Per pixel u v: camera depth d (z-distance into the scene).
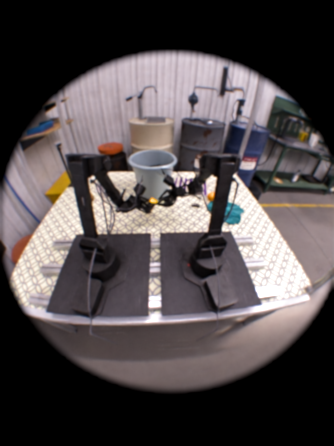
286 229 1.957
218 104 2.057
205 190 1.147
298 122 1.816
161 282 0.581
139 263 0.636
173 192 0.765
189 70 1.726
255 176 2.987
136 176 0.901
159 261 0.699
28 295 0.533
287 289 0.613
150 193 0.941
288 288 0.616
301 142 2.022
